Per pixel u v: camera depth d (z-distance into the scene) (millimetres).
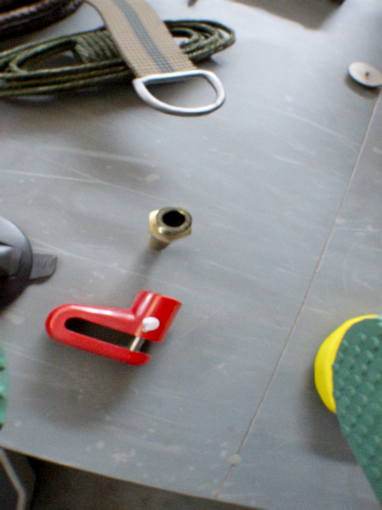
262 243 232
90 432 179
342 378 74
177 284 212
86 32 230
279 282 226
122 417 184
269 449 195
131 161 229
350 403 70
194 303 211
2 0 208
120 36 210
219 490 183
